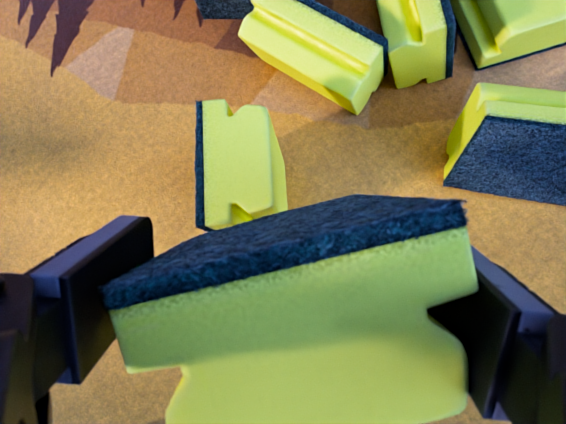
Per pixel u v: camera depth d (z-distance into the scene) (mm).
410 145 279
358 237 68
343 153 283
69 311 63
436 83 287
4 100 328
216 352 69
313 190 281
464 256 68
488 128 209
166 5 331
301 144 289
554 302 246
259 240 80
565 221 256
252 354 69
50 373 61
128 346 69
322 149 286
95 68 326
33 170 312
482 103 222
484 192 260
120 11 335
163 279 69
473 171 244
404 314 69
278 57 248
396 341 69
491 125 206
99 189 301
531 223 258
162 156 301
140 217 92
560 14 243
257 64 309
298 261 68
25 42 341
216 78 310
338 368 70
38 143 318
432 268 69
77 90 322
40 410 57
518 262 254
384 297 69
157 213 291
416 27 238
